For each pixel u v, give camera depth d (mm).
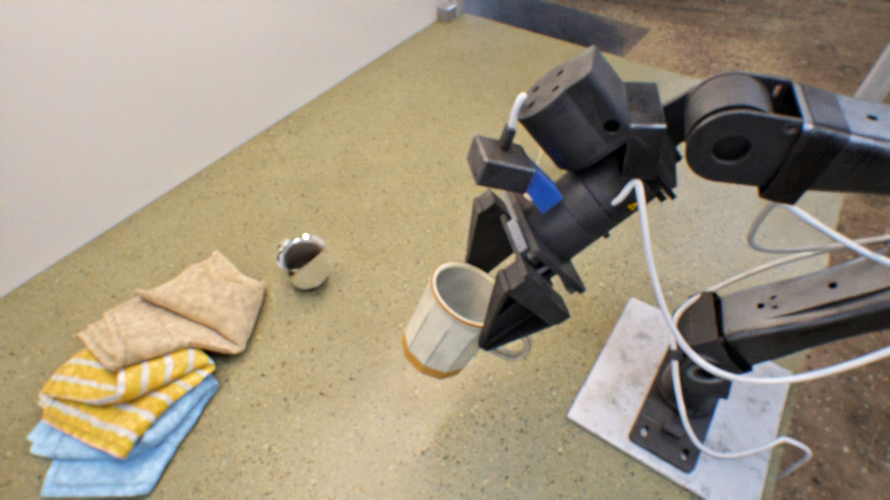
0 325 703
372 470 568
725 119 323
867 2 3324
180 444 590
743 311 484
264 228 825
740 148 346
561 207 402
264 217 843
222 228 826
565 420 605
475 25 1315
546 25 3130
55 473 559
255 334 690
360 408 617
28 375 651
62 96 691
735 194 871
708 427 578
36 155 695
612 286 740
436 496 550
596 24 3134
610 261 772
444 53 1216
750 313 477
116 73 736
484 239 484
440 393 630
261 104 977
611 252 784
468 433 596
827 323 428
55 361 664
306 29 991
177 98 830
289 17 946
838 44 2938
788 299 458
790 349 464
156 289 728
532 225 413
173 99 825
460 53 1215
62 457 560
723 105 329
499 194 876
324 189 889
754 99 328
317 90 1085
